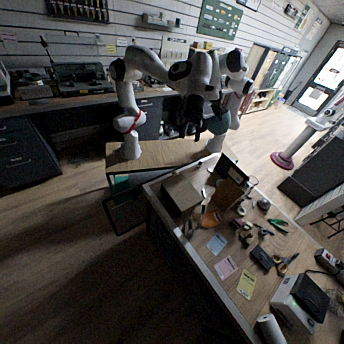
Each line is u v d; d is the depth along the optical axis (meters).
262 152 2.885
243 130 3.354
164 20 1.599
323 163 1.700
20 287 1.031
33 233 1.286
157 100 1.770
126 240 1.409
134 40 1.652
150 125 1.982
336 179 1.649
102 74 1.502
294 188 2.061
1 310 0.933
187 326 1.067
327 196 1.669
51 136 1.825
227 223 0.819
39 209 1.436
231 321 0.623
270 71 3.150
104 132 2.029
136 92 1.579
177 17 1.735
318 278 0.694
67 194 1.602
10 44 1.134
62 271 1.150
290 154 2.567
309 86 4.897
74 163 1.901
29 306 0.976
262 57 2.739
